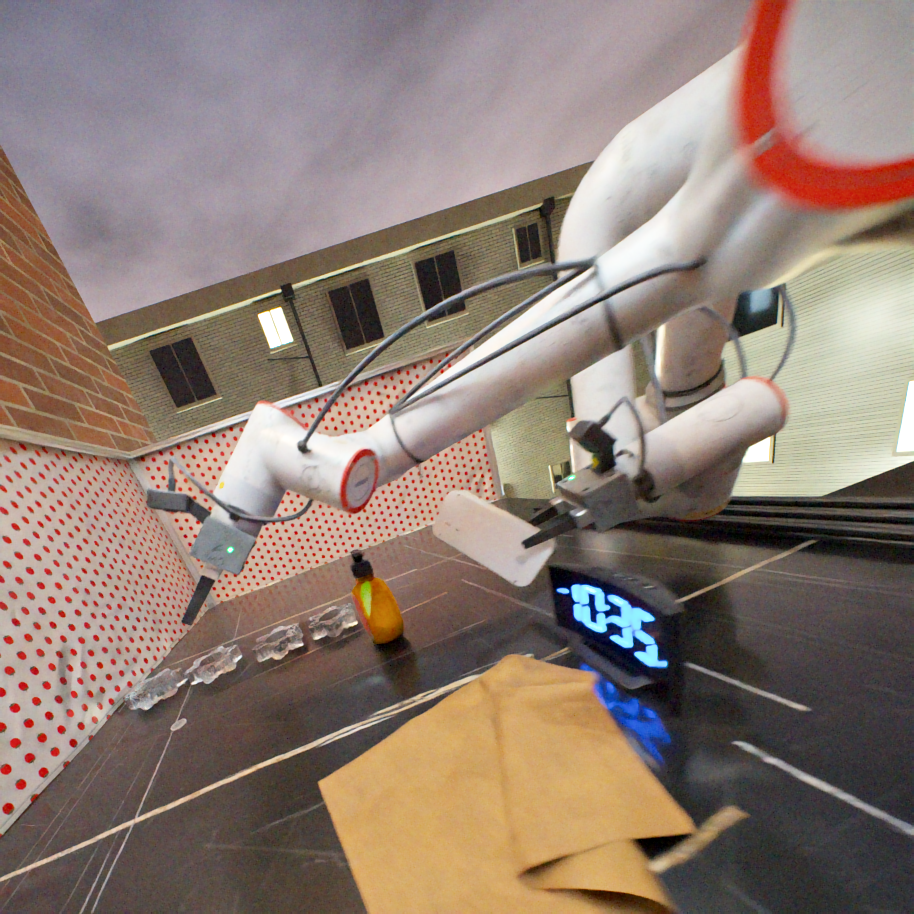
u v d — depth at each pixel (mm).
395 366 1198
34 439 743
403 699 433
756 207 146
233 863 303
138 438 1487
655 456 411
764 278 209
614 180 405
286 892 265
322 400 1210
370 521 1367
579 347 304
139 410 1604
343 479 370
